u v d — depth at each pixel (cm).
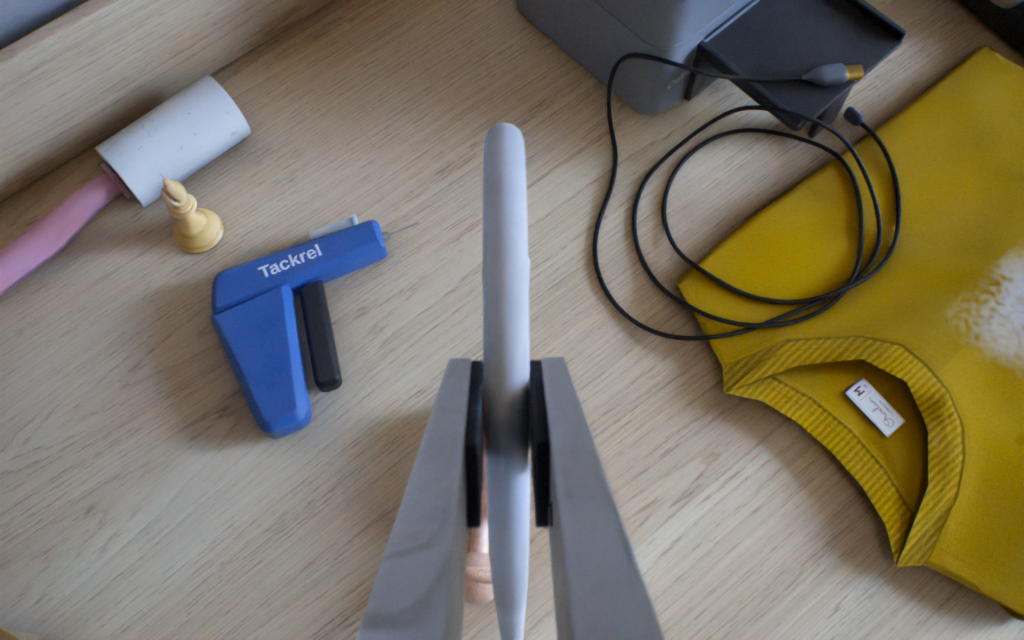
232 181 74.8
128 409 67.5
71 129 73.3
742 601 61.7
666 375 67.9
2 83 66.1
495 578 18.8
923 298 67.2
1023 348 65.2
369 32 80.4
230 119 72.2
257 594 62.3
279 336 66.5
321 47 79.9
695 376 67.8
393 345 69.1
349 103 77.6
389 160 75.4
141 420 67.2
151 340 69.6
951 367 64.5
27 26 68.0
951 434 63.0
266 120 77.0
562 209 73.4
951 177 71.2
